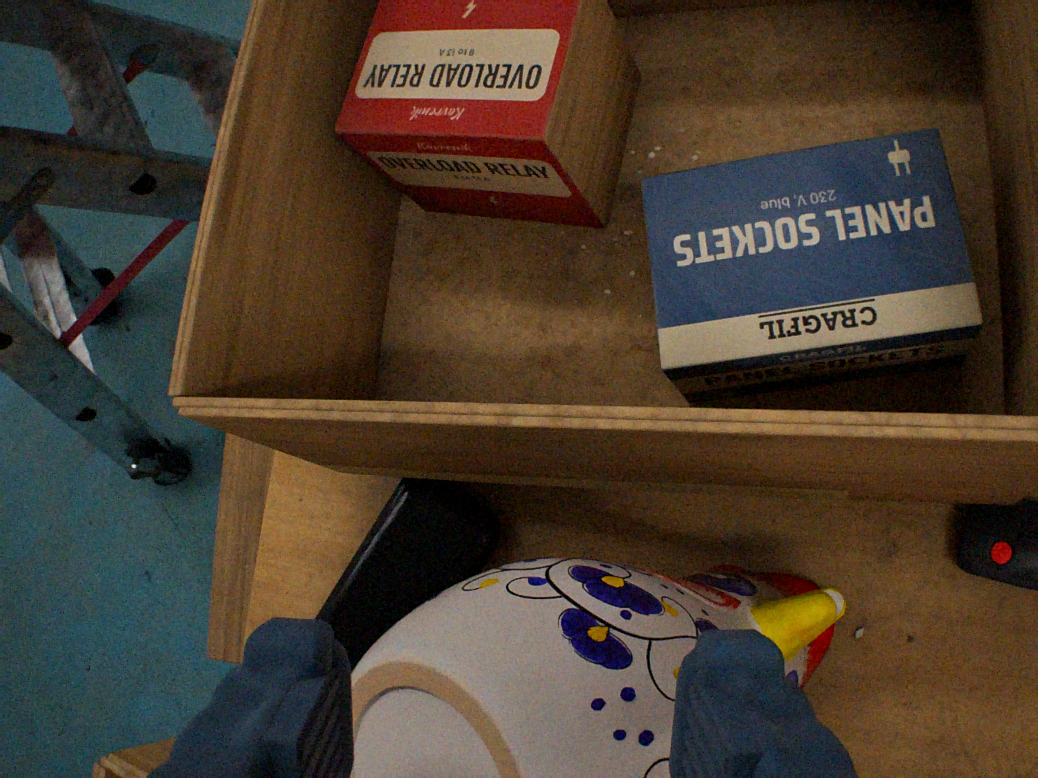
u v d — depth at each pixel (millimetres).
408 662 198
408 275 433
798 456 246
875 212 298
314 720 133
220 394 317
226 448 983
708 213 320
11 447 1740
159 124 1762
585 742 181
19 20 1059
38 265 1386
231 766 116
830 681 330
